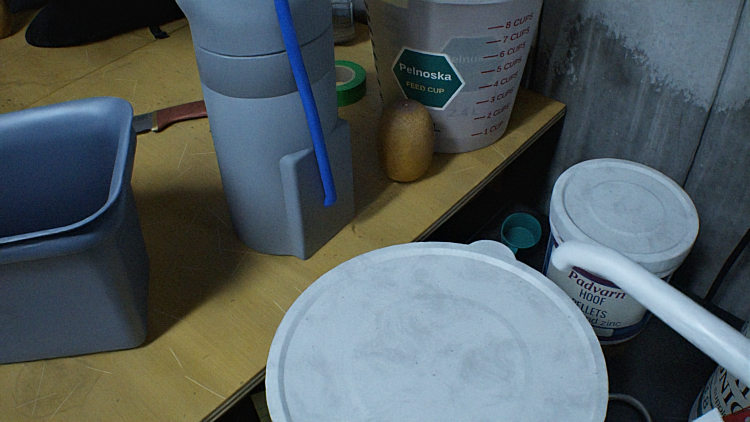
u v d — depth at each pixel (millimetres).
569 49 598
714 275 612
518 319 360
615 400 479
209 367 410
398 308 368
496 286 379
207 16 355
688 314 169
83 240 320
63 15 757
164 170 565
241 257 484
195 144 593
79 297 367
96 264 348
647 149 595
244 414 480
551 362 338
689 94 532
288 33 353
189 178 556
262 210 453
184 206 529
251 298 454
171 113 617
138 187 548
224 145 426
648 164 604
